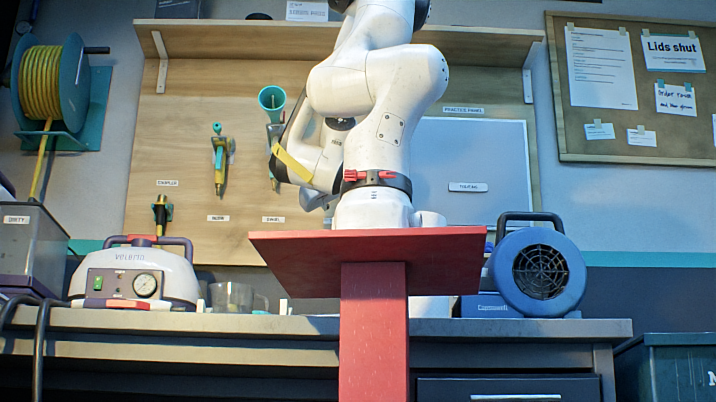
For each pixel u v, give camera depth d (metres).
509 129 2.301
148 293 1.685
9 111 2.297
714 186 2.304
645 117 2.362
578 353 1.553
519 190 2.235
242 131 2.282
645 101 2.381
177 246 2.154
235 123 2.290
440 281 1.354
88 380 1.959
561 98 2.371
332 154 1.756
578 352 1.554
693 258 2.221
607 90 2.387
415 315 1.567
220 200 2.206
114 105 2.317
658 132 2.346
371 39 1.444
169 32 2.228
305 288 1.404
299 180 1.773
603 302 2.165
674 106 2.377
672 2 2.535
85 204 2.204
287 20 2.280
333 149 1.759
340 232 1.146
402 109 1.341
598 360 1.541
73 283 1.739
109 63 2.366
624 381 1.693
